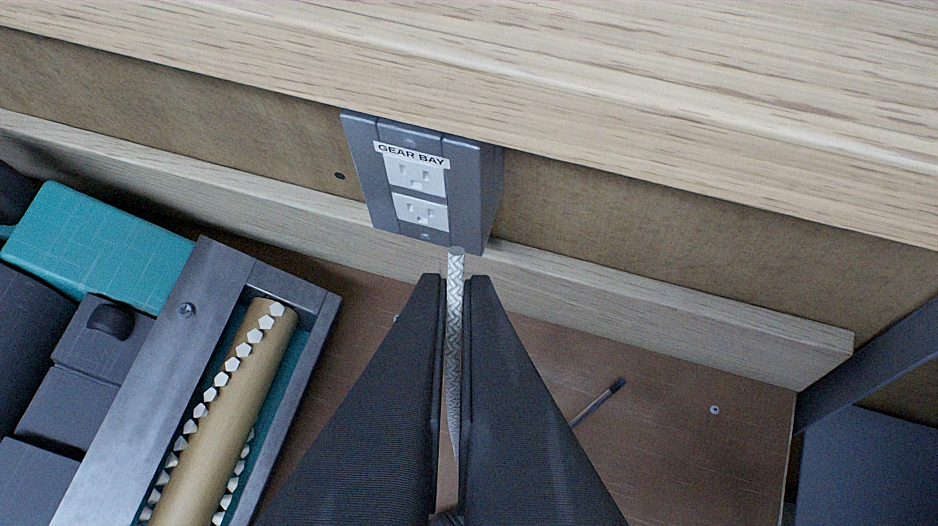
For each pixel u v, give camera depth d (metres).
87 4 0.195
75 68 0.499
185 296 0.500
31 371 0.491
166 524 0.466
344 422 0.100
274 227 0.589
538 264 0.512
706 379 0.564
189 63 0.206
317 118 0.459
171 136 0.546
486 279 0.137
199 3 0.181
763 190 0.177
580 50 0.189
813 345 0.481
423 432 0.100
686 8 0.193
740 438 0.544
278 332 0.525
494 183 0.416
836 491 0.545
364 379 0.109
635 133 0.172
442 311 0.128
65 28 0.210
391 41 0.172
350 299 0.604
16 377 0.480
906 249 0.392
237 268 0.519
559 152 0.189
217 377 0.502
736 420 0.550
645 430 0.550
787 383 0.548
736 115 0.159
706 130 0.164
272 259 0.623
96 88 0.515
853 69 0.183
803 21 0.190
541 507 0.087
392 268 0.589
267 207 0.557
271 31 0.181
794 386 0.549
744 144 0.164
